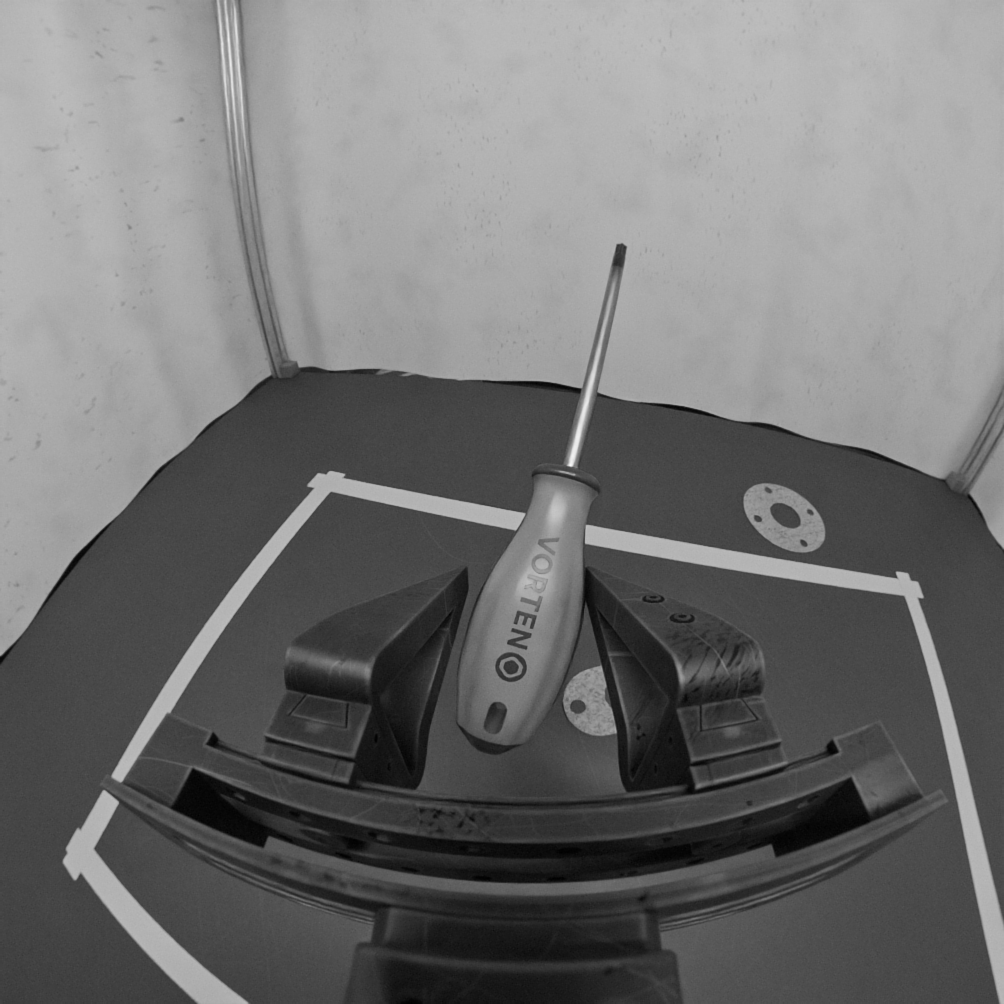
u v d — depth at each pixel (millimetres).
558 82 328
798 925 110
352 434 545
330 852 59
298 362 749
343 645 72
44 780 142
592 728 254
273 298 652
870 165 243
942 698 198
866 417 478
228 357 609
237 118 368
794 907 121
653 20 223
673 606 93
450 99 361
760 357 488
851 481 449
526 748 246
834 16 138
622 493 441
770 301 431
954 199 208
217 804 50
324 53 317
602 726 255
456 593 128
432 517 420
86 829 130
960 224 223
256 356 694
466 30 281
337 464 494
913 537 359
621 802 52
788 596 324
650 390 583
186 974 80
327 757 56
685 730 59
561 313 563
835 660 264
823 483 447
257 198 511
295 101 373
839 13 133
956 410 375
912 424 440
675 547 379
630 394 591
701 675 64
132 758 193
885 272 326
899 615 281
